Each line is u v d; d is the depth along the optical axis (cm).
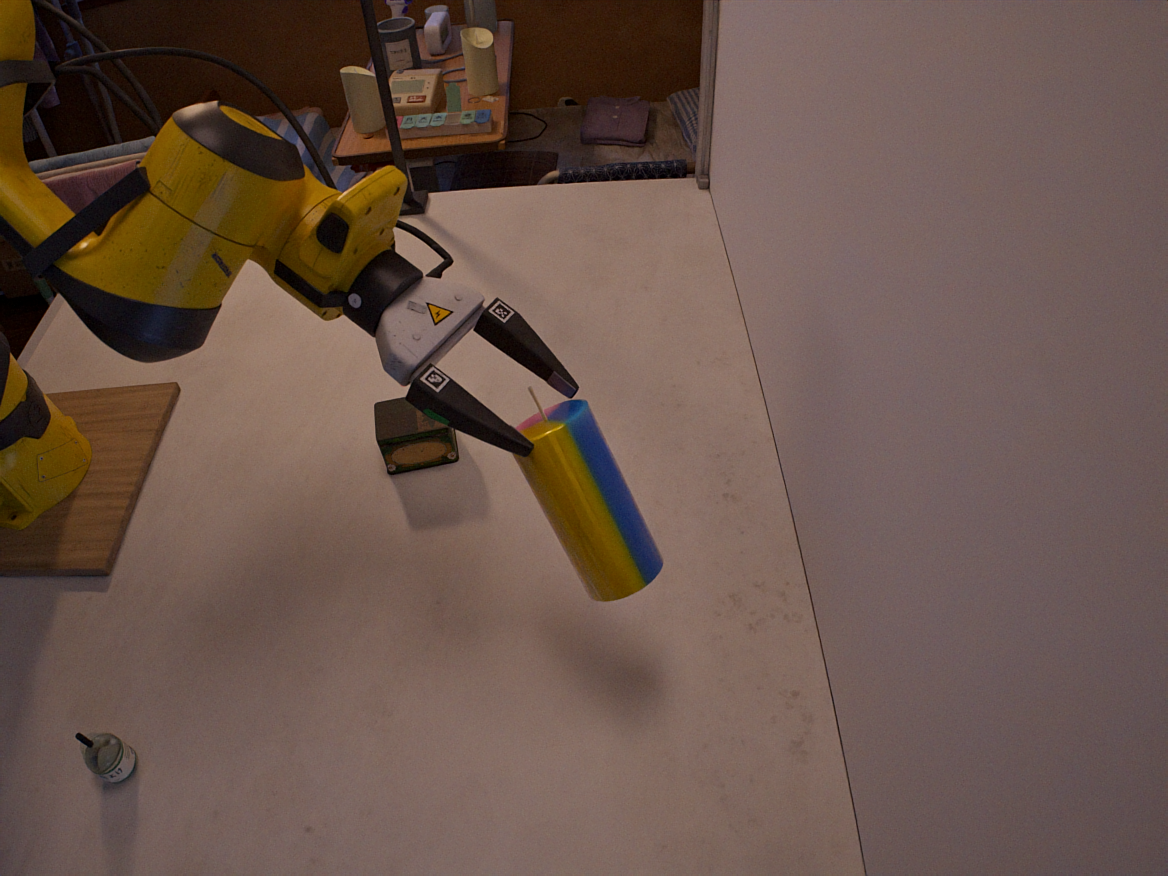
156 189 45.1
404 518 89.0
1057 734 34.0
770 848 64.4
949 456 46.2
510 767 70.3
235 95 250.7
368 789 69.1
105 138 256.5
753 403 98.1
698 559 83.9
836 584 71.1
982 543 42.2
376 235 56.3
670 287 113.6
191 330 50.3
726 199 115.6
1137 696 27.9
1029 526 36.9
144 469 94.3
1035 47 31.9
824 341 71.2
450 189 210.3
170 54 54.4
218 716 73.9
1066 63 29.7
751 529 86.0
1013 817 37.9
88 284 46.5
